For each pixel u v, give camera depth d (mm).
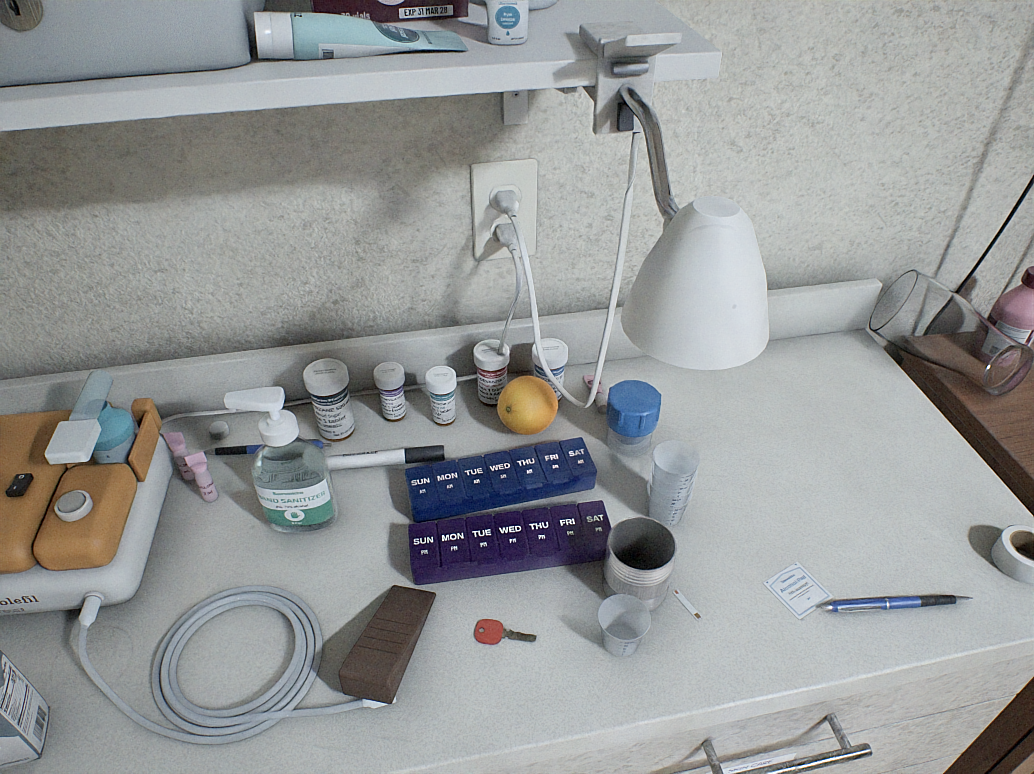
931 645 641
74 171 692
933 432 839
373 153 739
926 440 829
